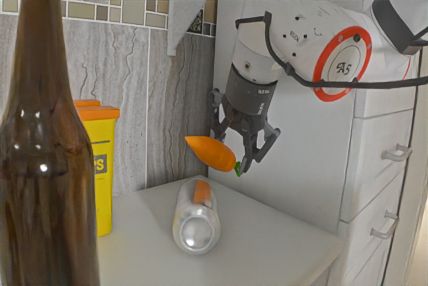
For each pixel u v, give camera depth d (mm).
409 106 748
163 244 435
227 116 503
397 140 716
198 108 688
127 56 541
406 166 853
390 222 805
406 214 848
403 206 854
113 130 417
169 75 616
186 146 681
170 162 655
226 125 516
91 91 502
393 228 637
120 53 529
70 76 471
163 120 624
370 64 329
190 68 652
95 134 397
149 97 590
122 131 559
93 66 497
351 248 554
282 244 458
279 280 375
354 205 491
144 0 544
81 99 477
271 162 589
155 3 562
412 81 208
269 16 345
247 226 506
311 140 523
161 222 495
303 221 534
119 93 542
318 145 514
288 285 368
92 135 394
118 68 532
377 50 327
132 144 580
